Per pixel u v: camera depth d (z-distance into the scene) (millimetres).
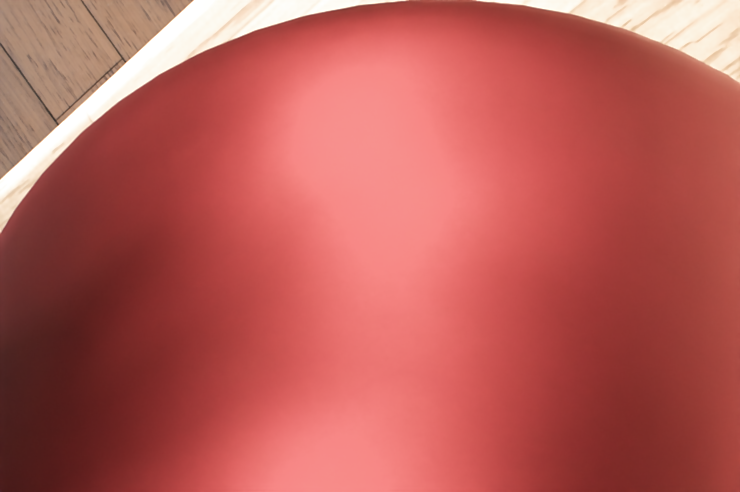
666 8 440
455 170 125
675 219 125
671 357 115
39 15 1568
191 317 119
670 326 117
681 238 124
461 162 125
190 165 132
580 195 124
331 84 133
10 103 1608
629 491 106
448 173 125
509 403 109
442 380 111
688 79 139
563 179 125
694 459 109
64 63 1574
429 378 111
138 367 118
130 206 132
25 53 1585
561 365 112
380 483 105
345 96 132
